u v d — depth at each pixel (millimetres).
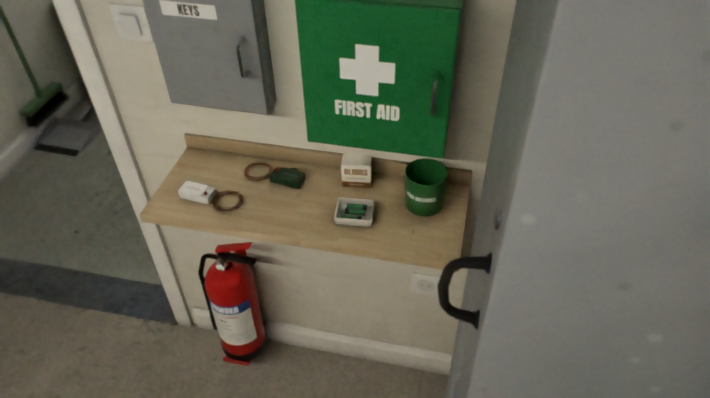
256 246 1776
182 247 1863
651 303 467
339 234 1301
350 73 1141
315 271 1794
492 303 511
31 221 2570
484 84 1234
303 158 1474
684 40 324
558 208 423
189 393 1961
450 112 1242
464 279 1666
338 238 1292
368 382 1979
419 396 1939
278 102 1387
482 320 553
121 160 1624
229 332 1819
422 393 1947
